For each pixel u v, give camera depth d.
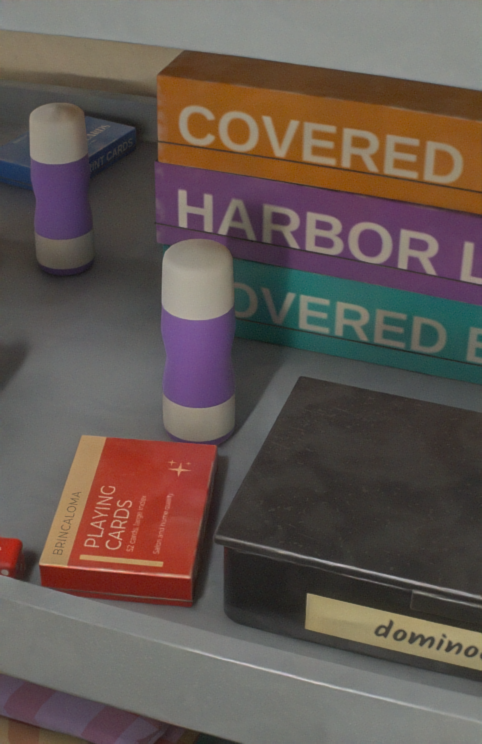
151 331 0.720
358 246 0.655
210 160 0.659
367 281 0.665
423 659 0.505
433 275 0.648
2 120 0.967
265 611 0.520
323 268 0.670
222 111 0.640
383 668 0.512
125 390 0.673
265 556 0.503
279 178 0.651
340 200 0.645
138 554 0.543
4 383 0.678
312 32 0.331
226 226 0.678
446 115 0.601
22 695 0.838
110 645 0.499
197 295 0.582
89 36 0.354
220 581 0.555
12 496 0.601
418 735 0.468
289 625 0.520
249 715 0.494
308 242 0.665
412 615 0.494
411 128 0.611
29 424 0.648
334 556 0.493
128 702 0.516
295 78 0.637
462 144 0.606
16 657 0.526
